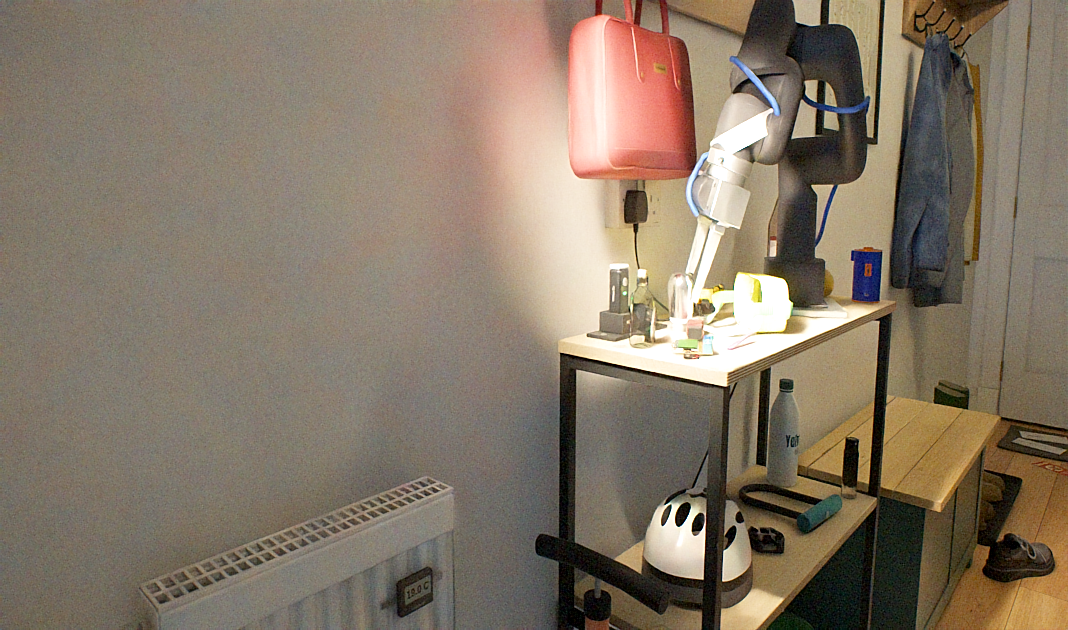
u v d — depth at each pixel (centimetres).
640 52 109.7
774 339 115.5
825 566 192.9
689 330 113.4
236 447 78.9
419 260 96.2
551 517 123.0
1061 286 373.8
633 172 111.7
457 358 103.1
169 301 72.1
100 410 68.1
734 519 122.3
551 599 125.1
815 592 195.7
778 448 166.2
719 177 115.7
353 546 79.9
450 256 100.3
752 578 124.6
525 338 113.8
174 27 70.0
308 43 81.1
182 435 74.3
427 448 100.3
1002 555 232.0
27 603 64.8
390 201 91.7
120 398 69.4
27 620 64.9
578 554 105.5
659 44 114.4
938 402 302.0
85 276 66.1
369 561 81.7
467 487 106.9
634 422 140.4
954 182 278.1
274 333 81.2
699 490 130.2
